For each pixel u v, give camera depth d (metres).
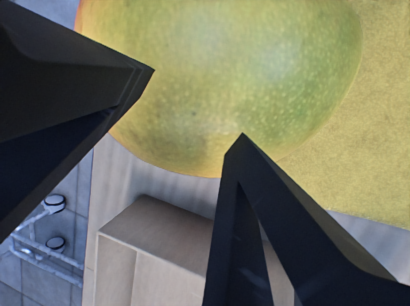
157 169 0.245
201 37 0.092
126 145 0.127
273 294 0.176
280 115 0.105
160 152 0.117
